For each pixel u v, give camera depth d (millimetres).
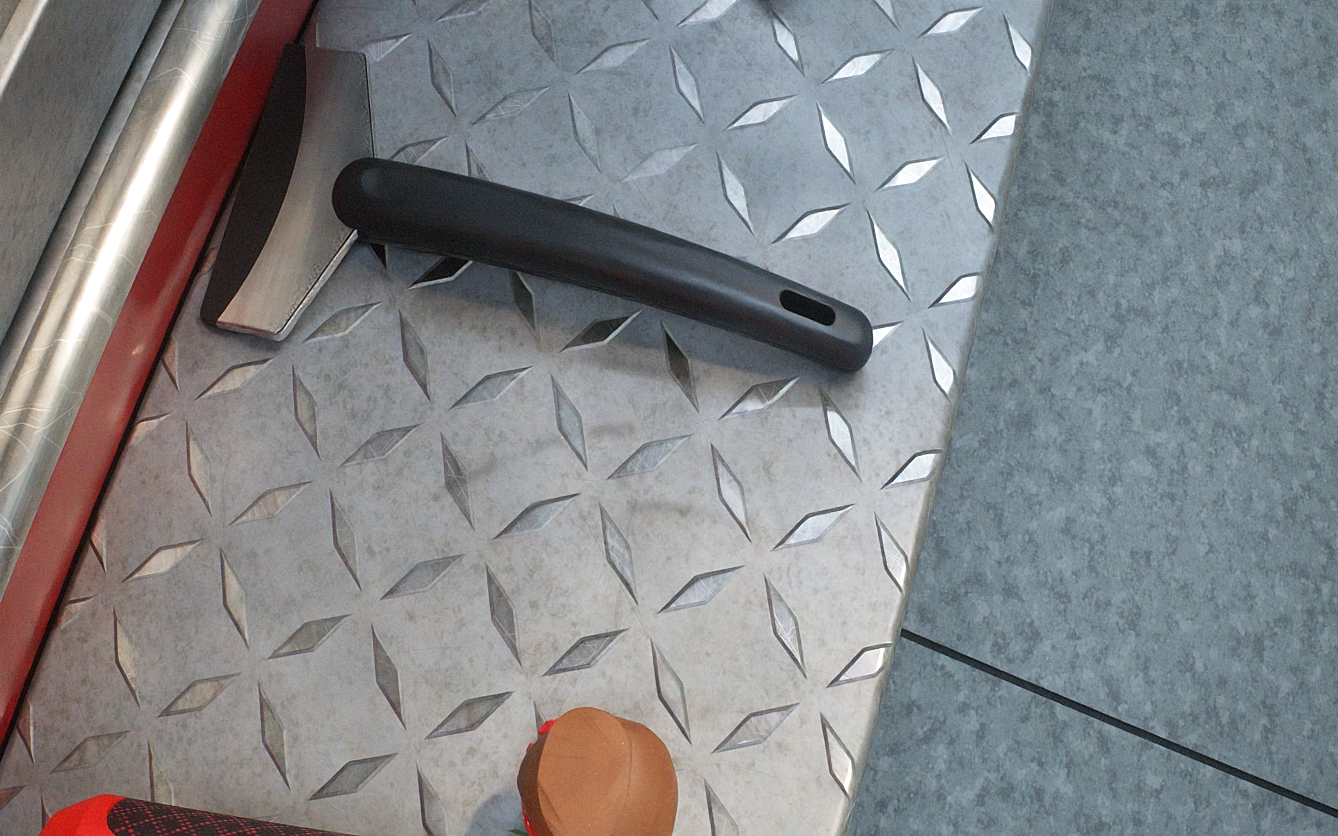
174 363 613
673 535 590
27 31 491
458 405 608
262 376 612
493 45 665
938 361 615
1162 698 1159
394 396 609
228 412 606
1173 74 1353
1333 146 1330
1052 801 1133
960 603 1186
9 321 520
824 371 613
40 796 552
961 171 645
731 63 662
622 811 504
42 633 573
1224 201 1309
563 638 576
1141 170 1318
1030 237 1294
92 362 478
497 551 588
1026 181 1312
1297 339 1264
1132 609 1184
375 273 627
